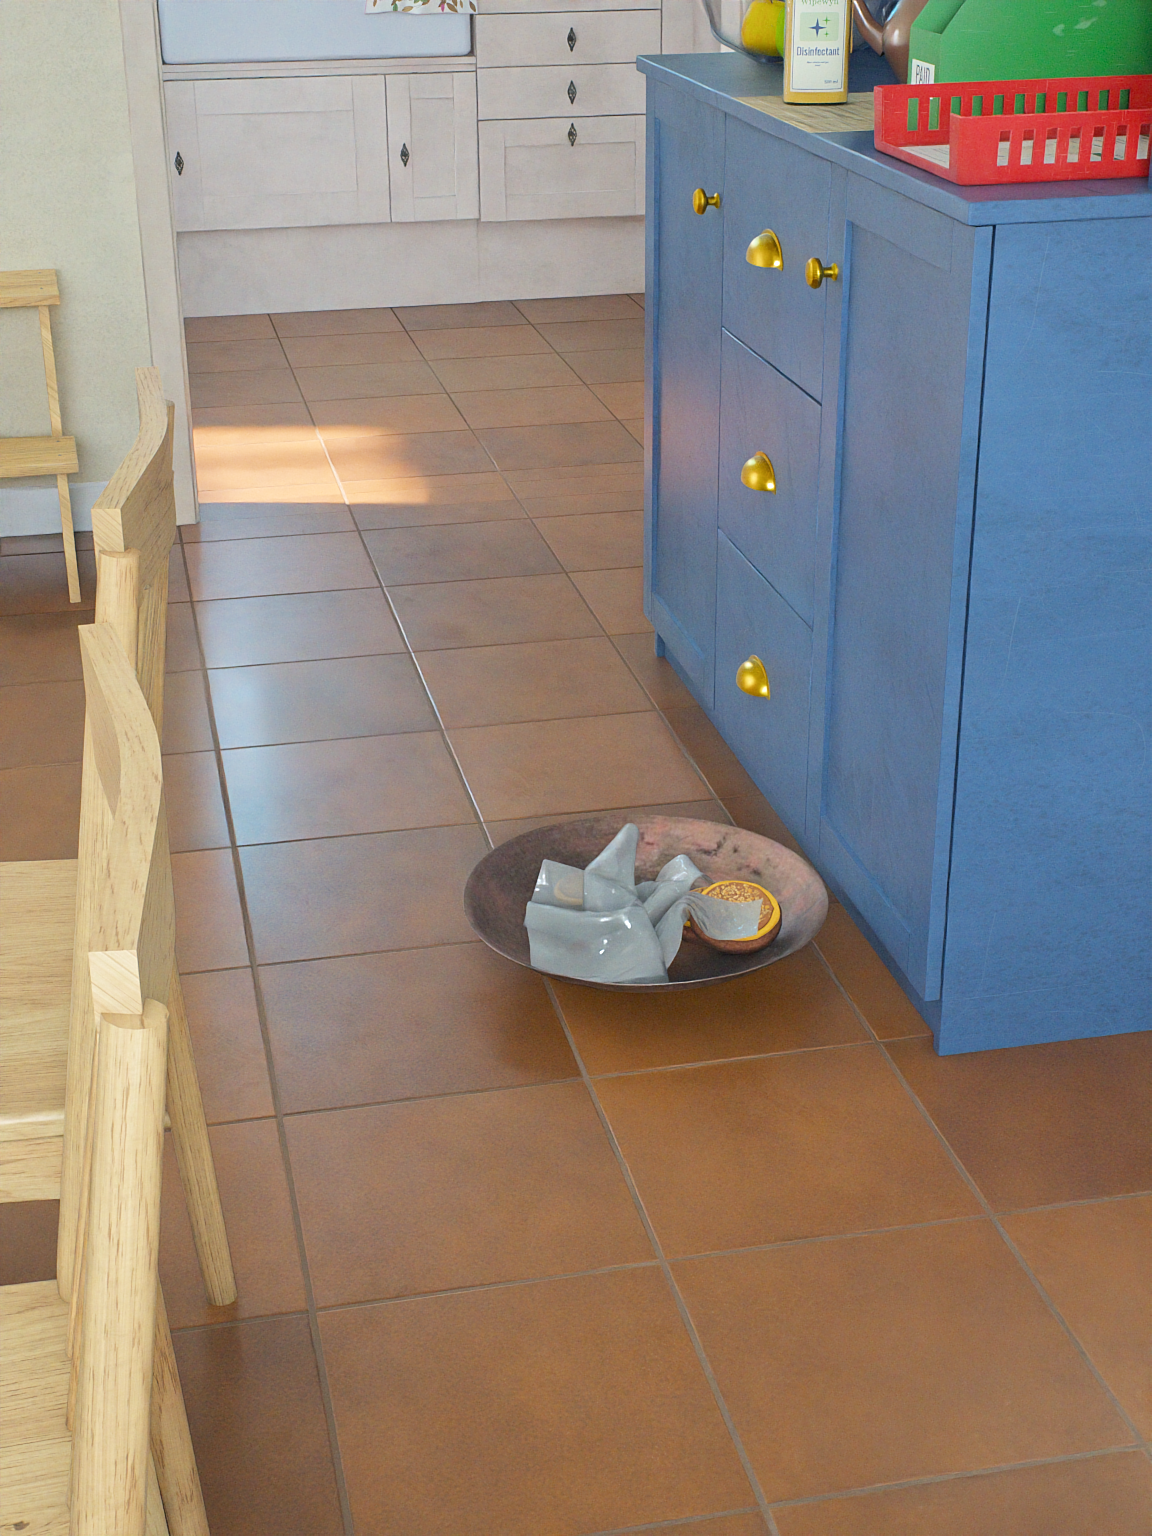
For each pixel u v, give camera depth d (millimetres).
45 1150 1519
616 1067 2402
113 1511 918
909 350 2270
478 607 3769
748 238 2765
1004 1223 2136
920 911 2373
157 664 1774
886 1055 2423
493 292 6043
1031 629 2231
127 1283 877
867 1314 2010
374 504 4323
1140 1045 2437
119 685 1082
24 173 3909
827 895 2617
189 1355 1965
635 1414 1889
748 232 2763
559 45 5769
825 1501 1792
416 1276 2066
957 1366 1944
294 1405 1903
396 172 5807
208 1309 2024
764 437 2777
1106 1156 2240
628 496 4360
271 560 4009
